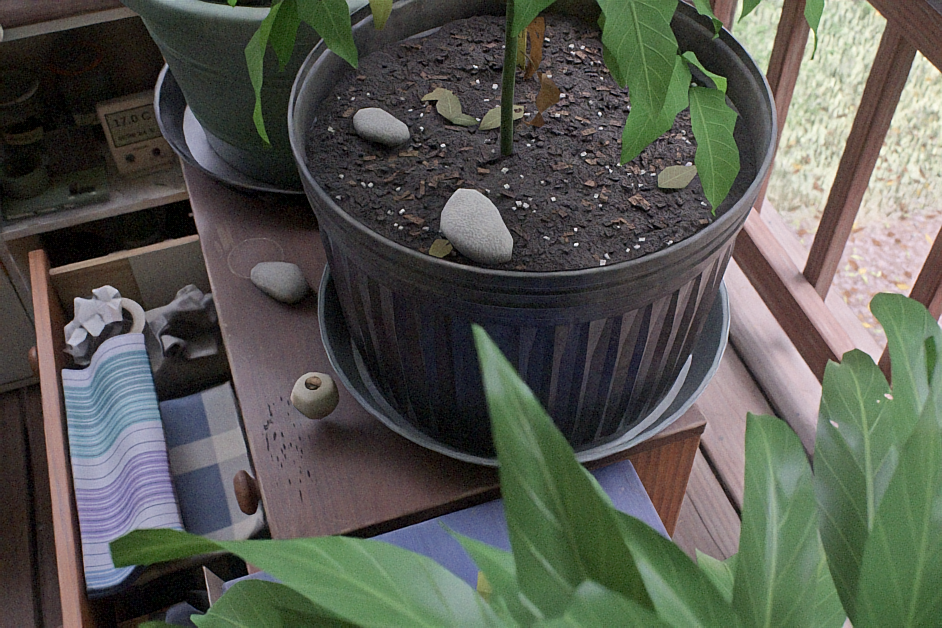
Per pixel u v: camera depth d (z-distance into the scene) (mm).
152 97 1517
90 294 1410
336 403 894
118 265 1389
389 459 898
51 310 1317
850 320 1843
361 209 776
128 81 1673
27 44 1572
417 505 869
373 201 785
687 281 751
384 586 353
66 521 1108
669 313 771
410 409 889
